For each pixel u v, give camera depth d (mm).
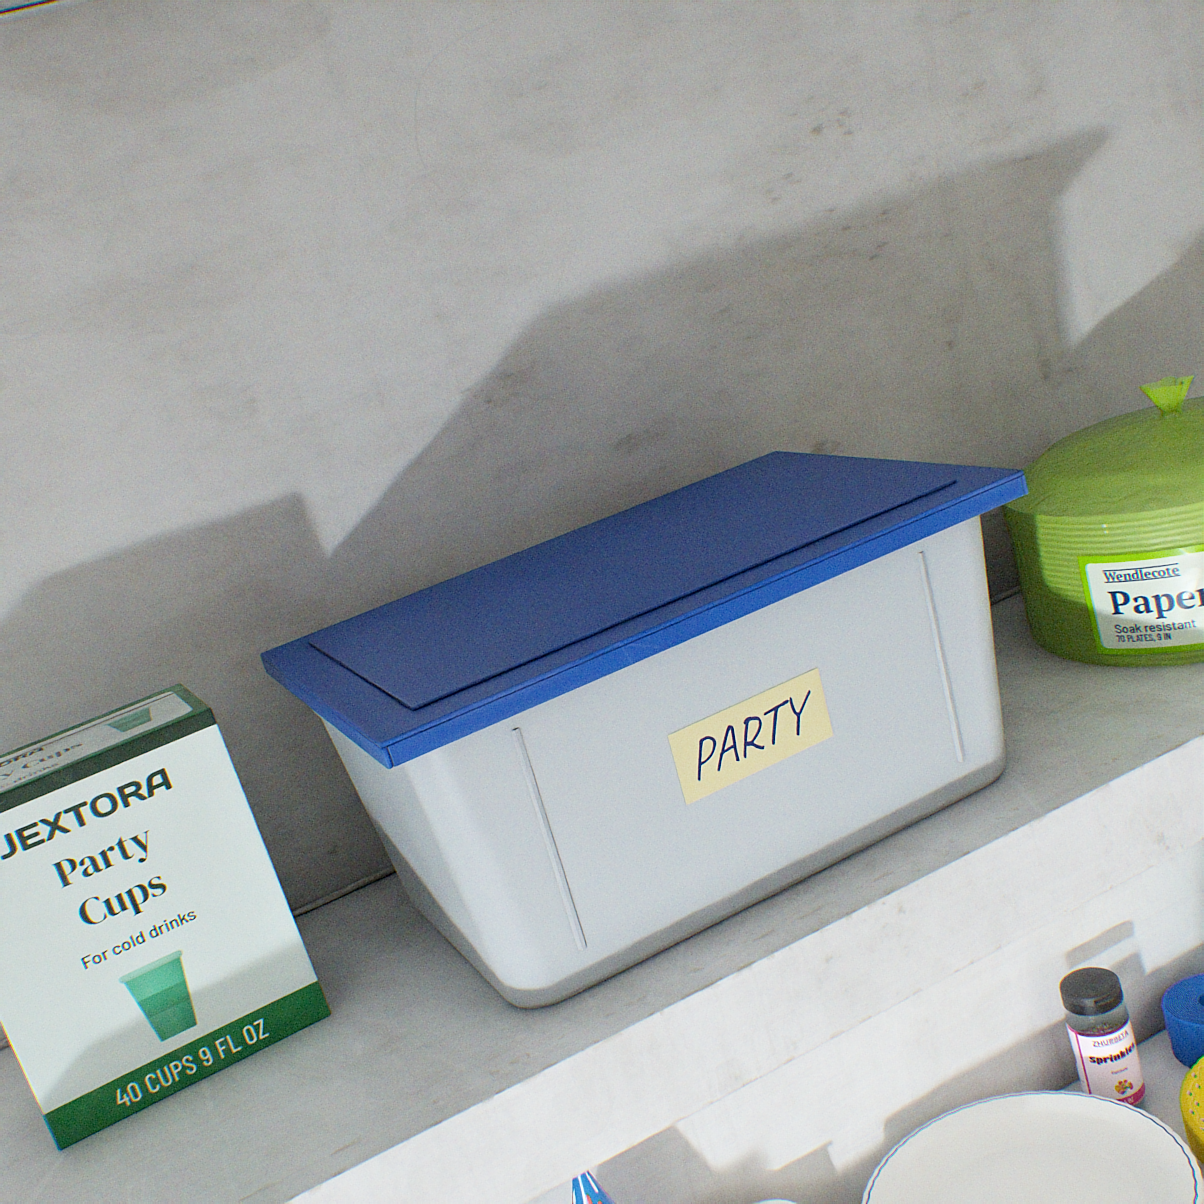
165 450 916
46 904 771
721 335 1046
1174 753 851
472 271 972
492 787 736
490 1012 796
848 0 1045
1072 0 1114
